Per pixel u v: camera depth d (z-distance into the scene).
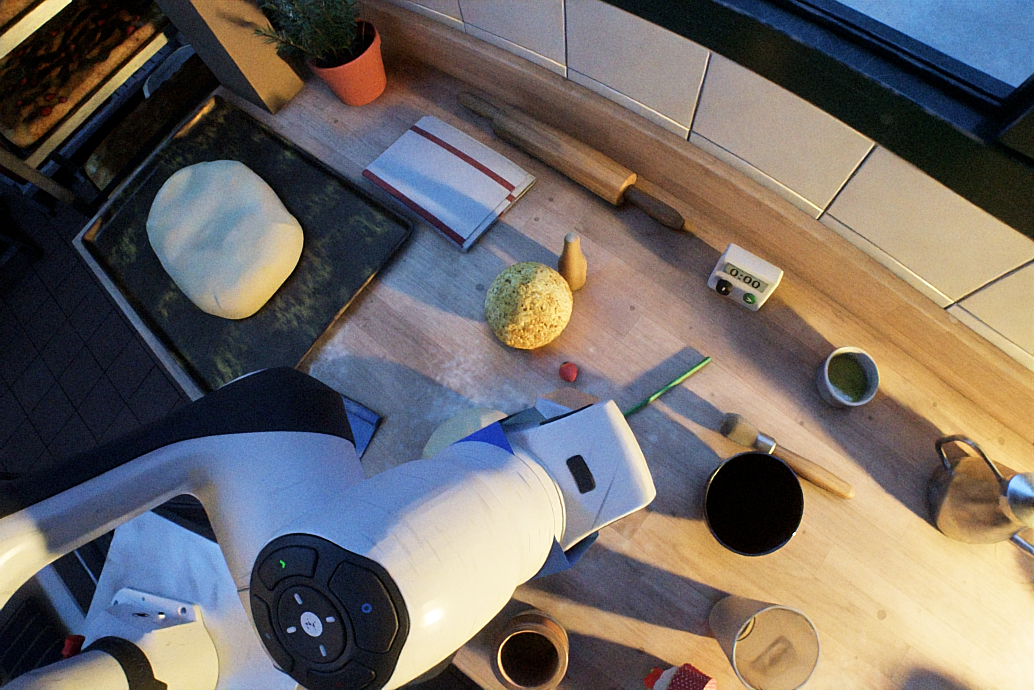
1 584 0.160
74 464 0.187
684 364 0.658
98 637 0.539
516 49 0.718
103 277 0.800
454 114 0.815
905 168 0.449
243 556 0.230
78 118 0.806
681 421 0.637
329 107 0.852
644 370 0.660
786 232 0.623
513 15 0.654
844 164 0.503
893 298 0.569
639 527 0.603
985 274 0.471
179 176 0.782
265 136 0.847
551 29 0.634
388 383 0.687
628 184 0.696
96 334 1.821
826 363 0.601
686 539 0.593
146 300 0.770
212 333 0.736
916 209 0.477
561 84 0.690
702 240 0.707
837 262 0.597
